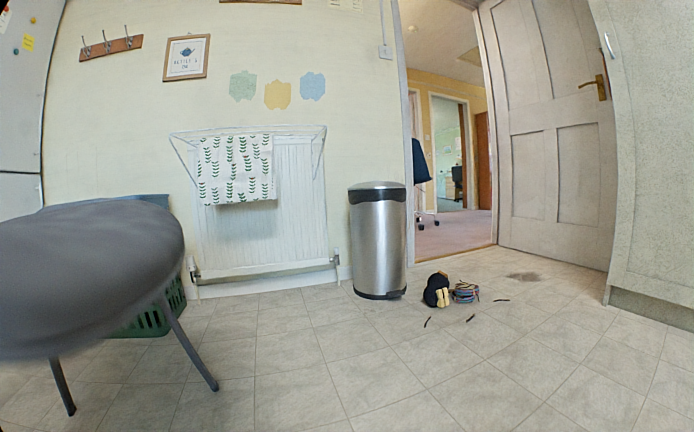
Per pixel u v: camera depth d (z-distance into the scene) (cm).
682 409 15.1
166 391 42.1
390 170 125.7
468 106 384.9
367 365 58.4
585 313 62.7
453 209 434.1
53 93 56.9
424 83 348.3
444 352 60.5
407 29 234.2
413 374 53.4
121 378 41.5
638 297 51.3
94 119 70.2
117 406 32.4
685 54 23.4
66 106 62.0
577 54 85.0
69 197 69.3
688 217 33.5
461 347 61.6
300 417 41.2
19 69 33.9
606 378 34.2
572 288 82.7
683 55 24.1
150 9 70.1
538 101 117.8
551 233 121.8
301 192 102.9
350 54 110.3
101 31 61.8
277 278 110.2
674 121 33.6
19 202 46.1
